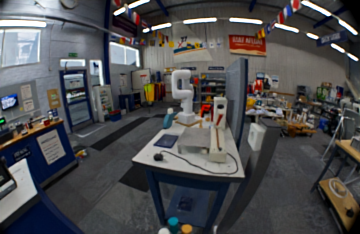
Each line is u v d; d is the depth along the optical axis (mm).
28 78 1463
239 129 677
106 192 1202
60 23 1848
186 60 6105
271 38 4131
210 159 507
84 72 3349
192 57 5939
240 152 1934
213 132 691
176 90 955
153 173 606
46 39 1639
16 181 178
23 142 704
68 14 1955
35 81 1686
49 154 1092
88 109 3744
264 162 368
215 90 6145
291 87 4547
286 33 3589
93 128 3485
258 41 4429
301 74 4021
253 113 3058
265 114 2977
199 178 462
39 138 955
